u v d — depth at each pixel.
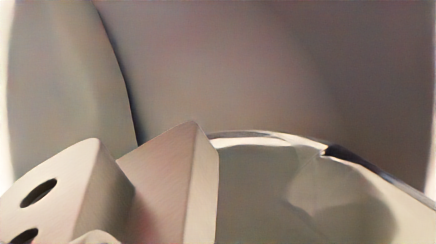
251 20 0.185
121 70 0.195
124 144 0.191
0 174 0.189
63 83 0.180
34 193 0.124
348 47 0.181
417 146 0.183
